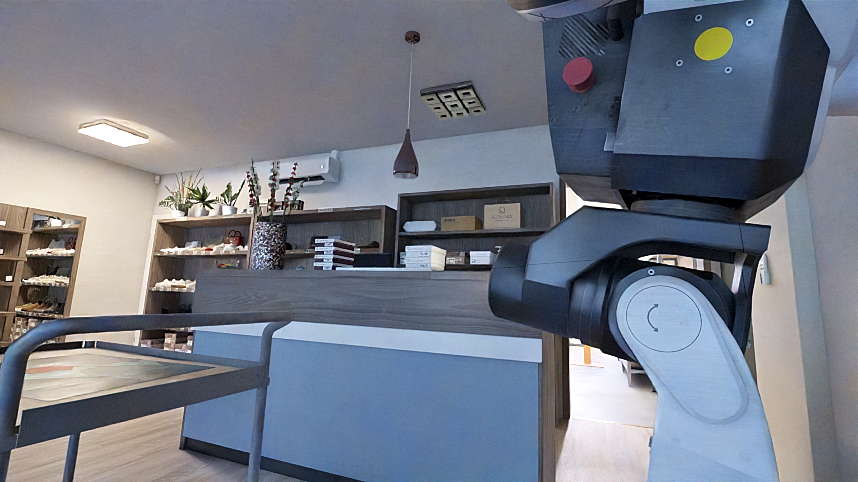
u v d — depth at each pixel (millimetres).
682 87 380
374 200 4384
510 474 1658
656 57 391
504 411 1708
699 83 372
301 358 2153
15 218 4390
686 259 4151
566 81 434
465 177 4011
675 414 371
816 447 1652
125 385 751
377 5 2298
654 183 406
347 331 2041
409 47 2678
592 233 449
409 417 1866
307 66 2945
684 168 385
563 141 457
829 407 1657
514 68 2879
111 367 910
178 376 849
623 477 2218
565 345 3389
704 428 358
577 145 449
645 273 421
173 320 645
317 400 2072
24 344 507
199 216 4912
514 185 3489
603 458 2482
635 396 4177
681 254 502
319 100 3462
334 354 2078
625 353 433
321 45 2689
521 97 3289
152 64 2982
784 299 1861
